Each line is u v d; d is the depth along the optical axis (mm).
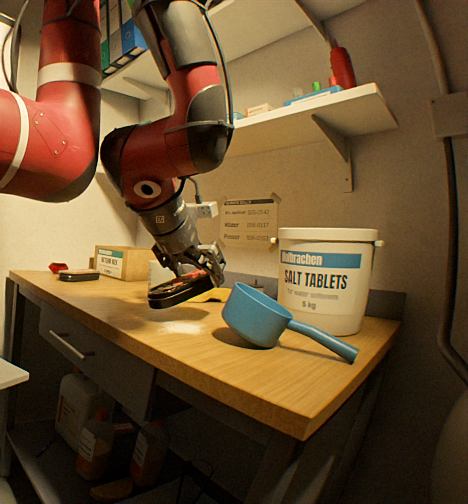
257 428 246
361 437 325
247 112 730
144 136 414
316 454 432
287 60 686
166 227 482
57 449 925
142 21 362
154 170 414
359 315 342
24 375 411
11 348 1076
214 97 331
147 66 1029
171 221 475
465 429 110
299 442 193
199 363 343
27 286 937
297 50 649
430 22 284
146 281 1015
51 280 963
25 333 1176
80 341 652
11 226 1183
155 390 426
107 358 550
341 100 381
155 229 494
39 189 425
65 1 460
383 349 279
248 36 726
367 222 469
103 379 549
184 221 486
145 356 426
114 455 879
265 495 196
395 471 249
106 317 572
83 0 483
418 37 317
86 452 779
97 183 1303
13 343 1071
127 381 483
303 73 640
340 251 365
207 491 626
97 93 475
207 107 332
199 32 325
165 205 451
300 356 313
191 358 362
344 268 358
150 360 415
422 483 195
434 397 239
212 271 498
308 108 451
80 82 460
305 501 396
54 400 1197
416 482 205
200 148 349
